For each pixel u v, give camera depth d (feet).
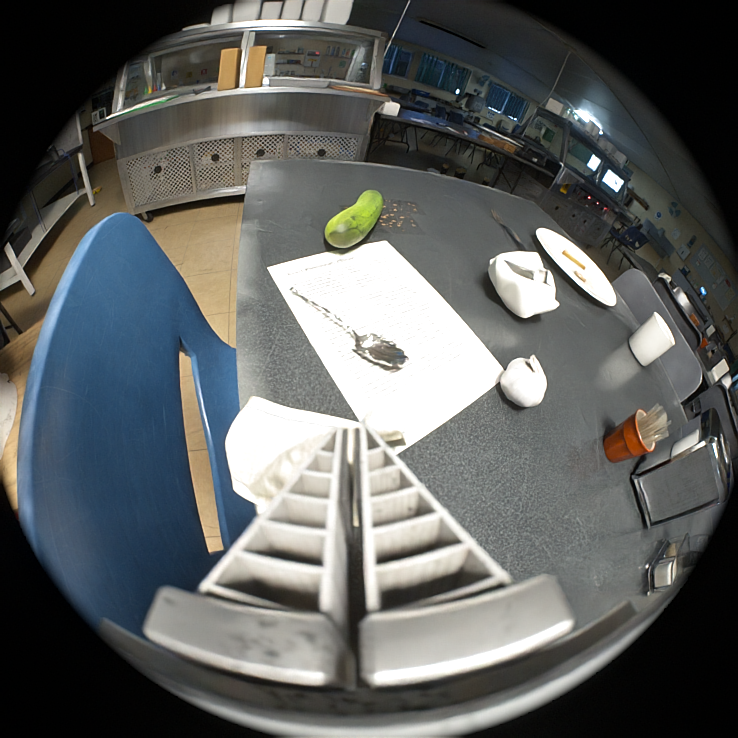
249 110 3.402
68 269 0.474
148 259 0.863
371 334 0.862
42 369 0.330
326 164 1.679
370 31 2.649
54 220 3.194
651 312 1.780
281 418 0.680
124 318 0.731
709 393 2.041
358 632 0.430
